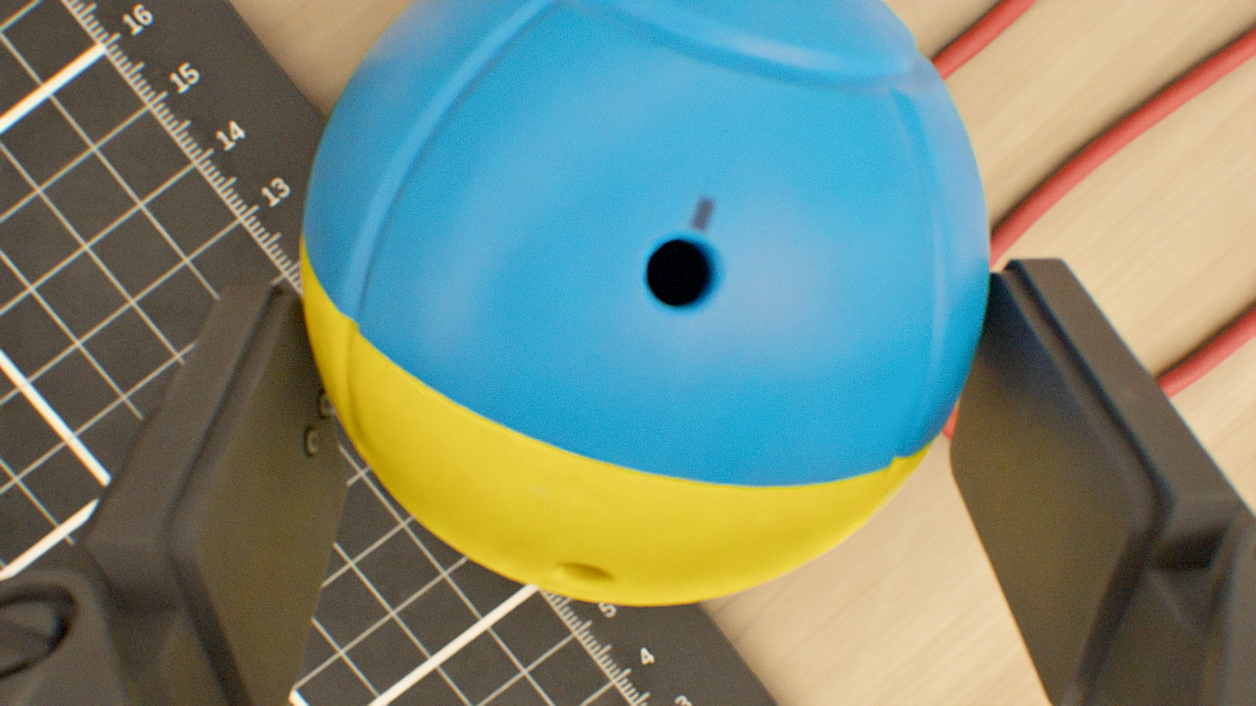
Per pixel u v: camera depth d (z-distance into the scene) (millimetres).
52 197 145
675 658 159
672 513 89
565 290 81
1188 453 83
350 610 155
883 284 86
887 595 165
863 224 85
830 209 83
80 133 145
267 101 146
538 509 91
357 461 153
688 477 87
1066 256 161
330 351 98
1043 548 100
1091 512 89
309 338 112
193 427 88
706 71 83
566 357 82
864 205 85
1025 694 169
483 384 85
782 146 82
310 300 100
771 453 87
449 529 101
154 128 145
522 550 96
